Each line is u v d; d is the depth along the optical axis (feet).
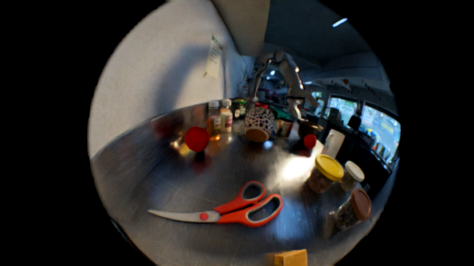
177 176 0.448
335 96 11.604
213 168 0.582
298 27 2.619
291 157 0.810
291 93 0.981
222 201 0.386
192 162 0.589
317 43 3.460
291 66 0.911
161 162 0.498
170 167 0.490
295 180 0.553
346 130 3.943
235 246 0.188
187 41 0.448
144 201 0.207
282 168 0.663
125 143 0.194
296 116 1.014
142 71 0.226
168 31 0.185
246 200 0.376
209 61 0.992
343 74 3.660
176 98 0.686
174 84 0.595
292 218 0.307
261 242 0.209
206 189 0.430
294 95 0.960
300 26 2.397
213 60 1.080
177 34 0.286
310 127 1.003
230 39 1.289
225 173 0.562
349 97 7.739
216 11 0.374
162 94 0.502
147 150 0.365
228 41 1.254
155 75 0.355
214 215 0.290
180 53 0.472
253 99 2.317
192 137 0.559
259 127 0.799
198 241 0.173
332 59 4.293
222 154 0.733
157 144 0.456
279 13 1.746
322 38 2.425
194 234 0.197
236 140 0.975
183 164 0.550
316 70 7.890
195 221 0.240
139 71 0.202
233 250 0.169
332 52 3.305
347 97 8.339
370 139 2.061
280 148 0.941
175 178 0.431
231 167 0.619
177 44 0.372
